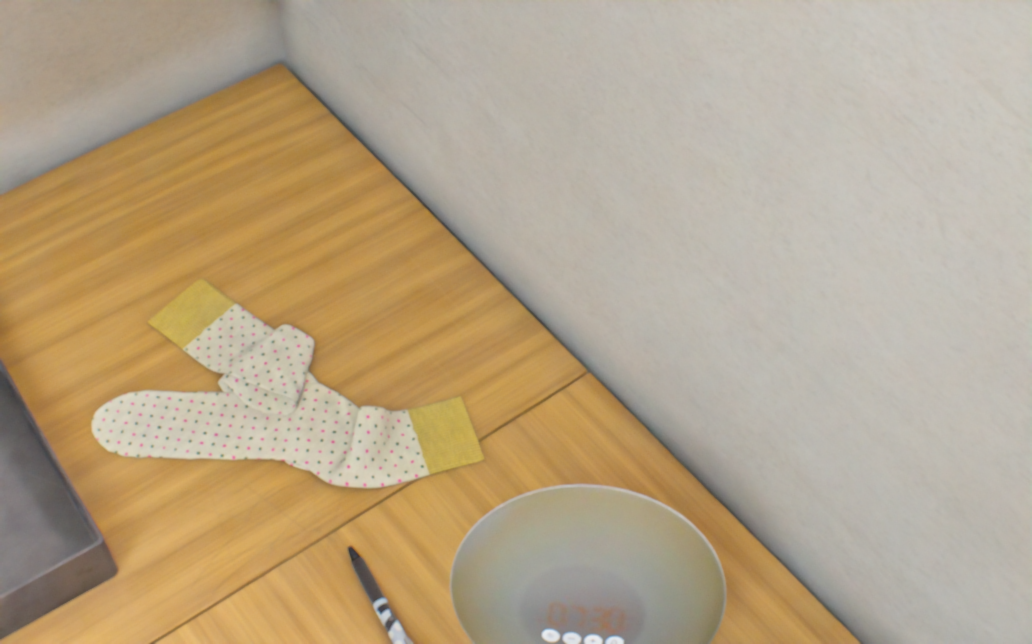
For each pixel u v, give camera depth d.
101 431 1.048
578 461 1.050
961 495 0.789
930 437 0.787
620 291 1.016
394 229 1.200
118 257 1.168
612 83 0.881
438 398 1.084
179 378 1.087
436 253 1.184
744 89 0.770
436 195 1.212
